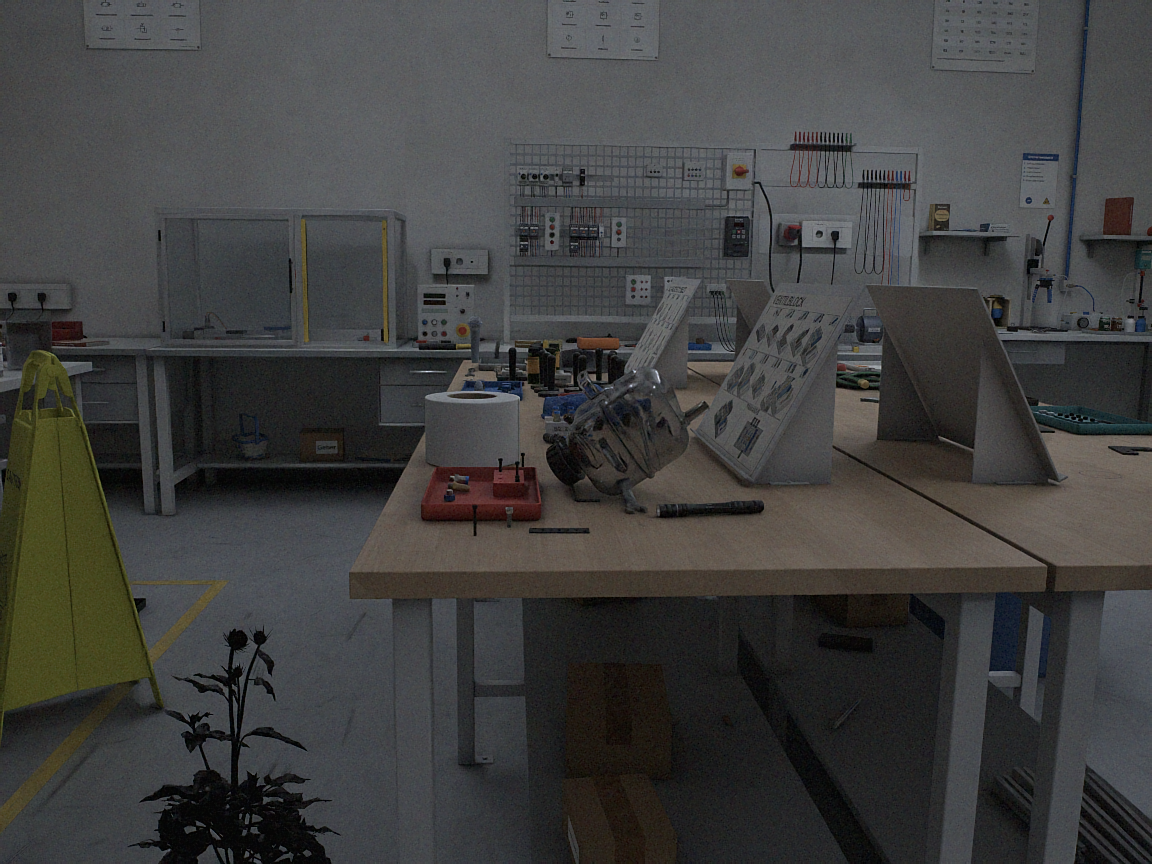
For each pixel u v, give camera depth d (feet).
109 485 17.609
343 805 7.160
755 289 9.116
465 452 5.114
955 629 3.673
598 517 4.145
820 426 4.825
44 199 17.032
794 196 17.876
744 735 6.774
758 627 8.869
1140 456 5.738
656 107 17.467
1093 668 3.701
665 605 9.434
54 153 16.921
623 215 17.733
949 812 3.758
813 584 3.467
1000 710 7.192
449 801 7.241
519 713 8.720
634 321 16.771
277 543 14.032
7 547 8.028
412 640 3.507
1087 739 3.747
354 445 18.080
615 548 3.681
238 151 17.122
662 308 9.818
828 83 17.593
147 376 15.258
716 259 16.693
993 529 4.020
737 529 3.977
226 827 4.909
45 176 16.972
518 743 8.160
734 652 7.786
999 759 6.451
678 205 16.372
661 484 4.812
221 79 16.912
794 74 17.529
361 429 18.041
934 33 17.555
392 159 17.315
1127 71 17.902
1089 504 4.487
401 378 15.395
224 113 17.005
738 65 17.442
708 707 7.211
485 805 7.194
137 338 17.226
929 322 5.452
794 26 17.396
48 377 7.851
